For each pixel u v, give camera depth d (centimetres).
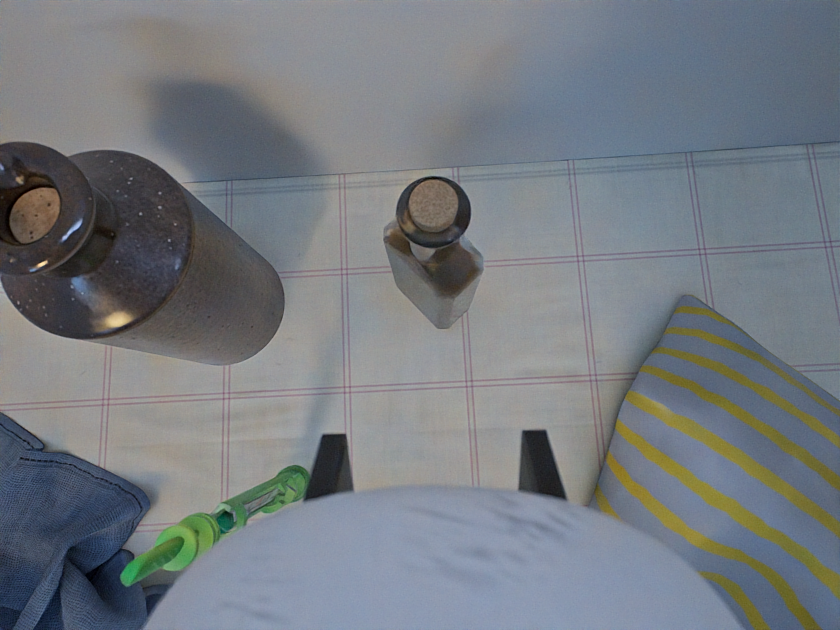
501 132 27.3
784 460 21.8
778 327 28.8
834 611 20.0
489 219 30.4
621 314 29.2
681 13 19.6
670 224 30.0
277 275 29.9
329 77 22.2
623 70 22.7
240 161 29.1
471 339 29.3
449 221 16.5
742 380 23.7
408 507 5.7
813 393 24.4
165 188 18.6
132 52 20.2
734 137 29.2
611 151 30.1
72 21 18.6
